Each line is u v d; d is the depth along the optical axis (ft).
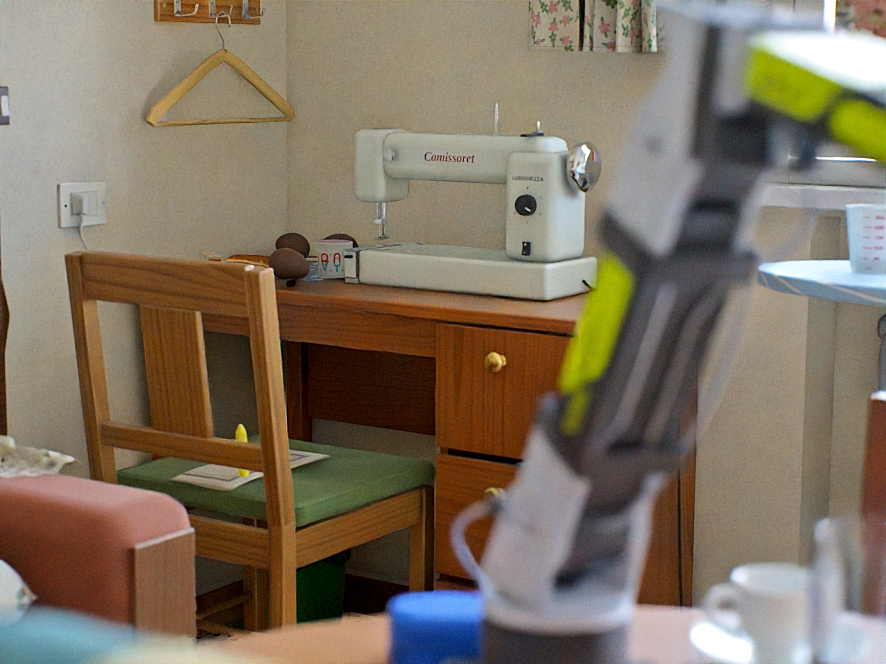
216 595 11.849
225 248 11.654
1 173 9.985
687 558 10.526
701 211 3.188
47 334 10.390
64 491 7.393
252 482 9.445
